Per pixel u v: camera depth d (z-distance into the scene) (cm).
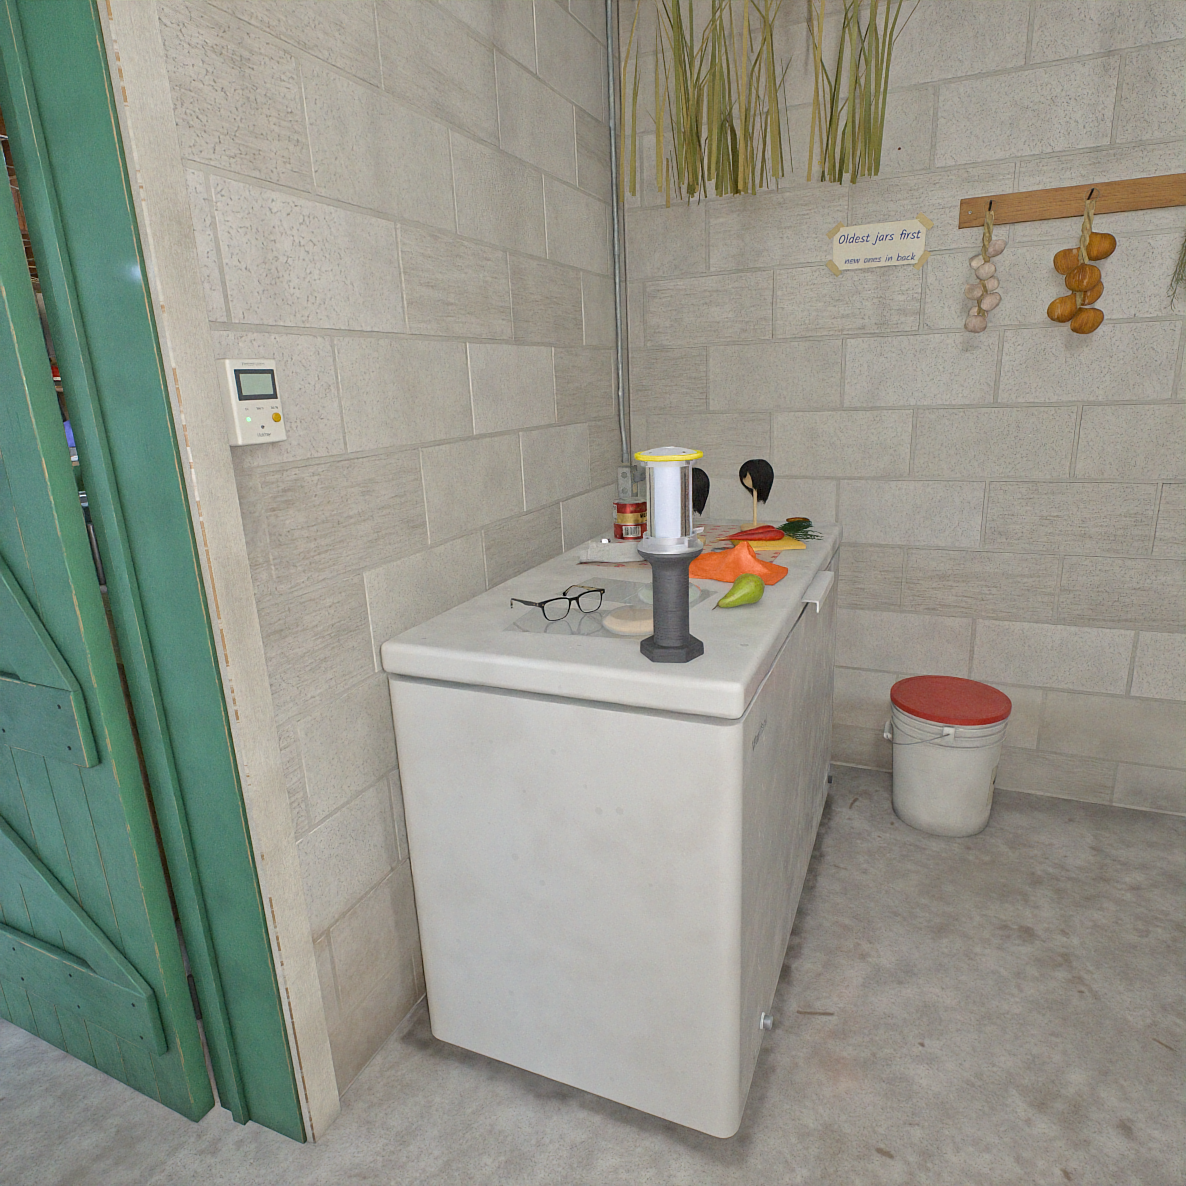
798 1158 128.0
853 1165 126.5
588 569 172.5
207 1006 134.2
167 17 96.8
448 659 123.4
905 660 238.0
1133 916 180.5
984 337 207.2
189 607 108.6
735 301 229.8
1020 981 162.9
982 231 201.0
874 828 219.4
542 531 200.9
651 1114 136.8
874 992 161.6
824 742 212.0
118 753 119.0
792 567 166.8
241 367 107.4
